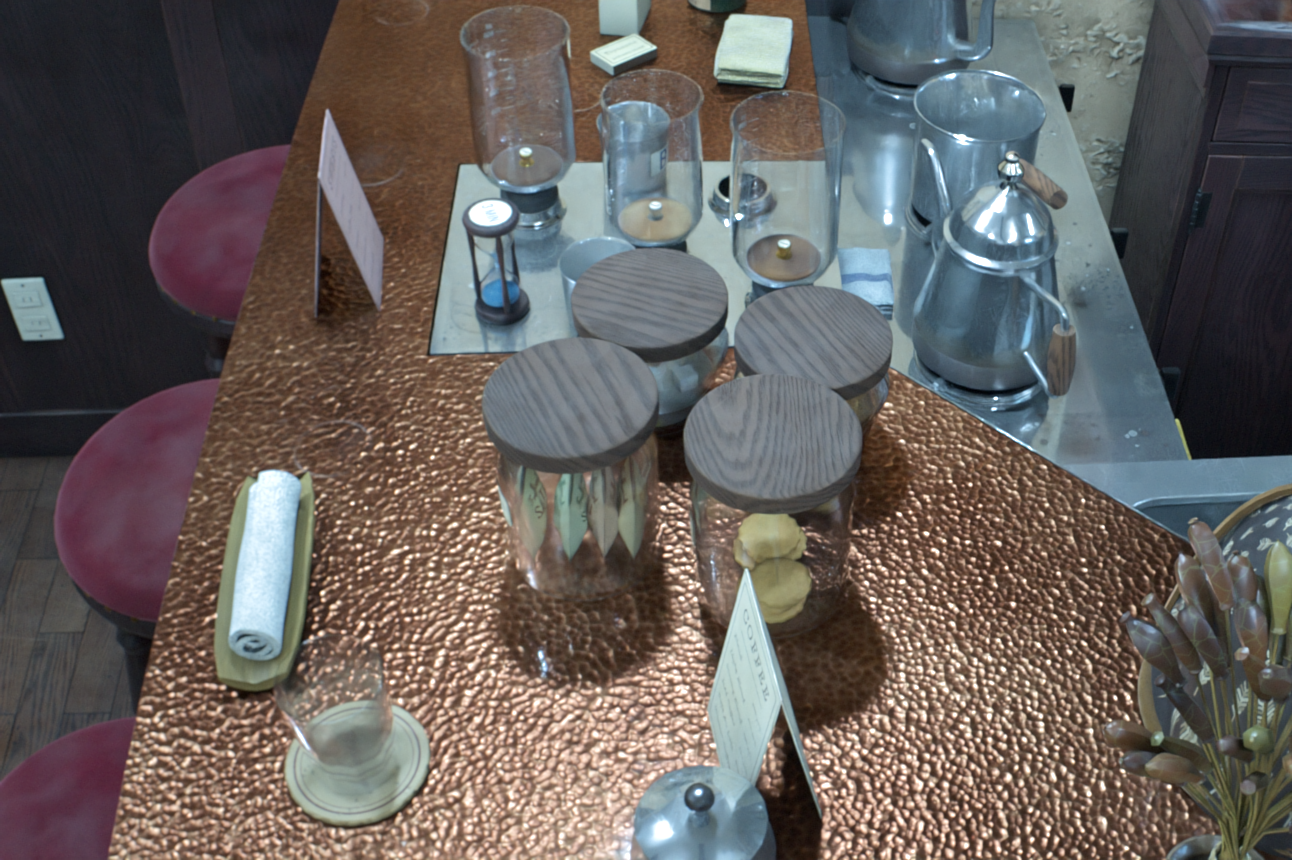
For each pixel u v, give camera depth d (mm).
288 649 908
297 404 1077
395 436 1070
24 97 1835
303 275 1178
